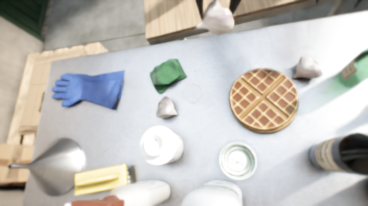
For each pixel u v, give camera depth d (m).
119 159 0.642
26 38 2.015
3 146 1.434
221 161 0.544
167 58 0.701
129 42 1.901
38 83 1.791
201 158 0.579
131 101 0.690
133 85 0.706
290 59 0.592
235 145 0.550
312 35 0.596
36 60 1.932
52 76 0.817
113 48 1.930
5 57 1.815
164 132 0.536
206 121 0.605
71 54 1.824
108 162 0.649
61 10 2.280
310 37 0.595
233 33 0.663
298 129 0.536
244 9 0.662
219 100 0.613
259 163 0.537
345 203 0.468
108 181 0.589
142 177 0.607
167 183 0.579
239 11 0.665
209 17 0.378
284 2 0.633
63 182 0.636
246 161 0.538
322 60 0.569
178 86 0.661
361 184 0.470
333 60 0.561
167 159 0.514
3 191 1.481
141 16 1.952
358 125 0.504
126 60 0.744
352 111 0.516
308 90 0.556
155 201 0.471
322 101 0.540
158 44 0.728
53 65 0.833
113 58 0.763
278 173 0.519
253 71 0.572
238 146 0.549
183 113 0.630
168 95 0.661
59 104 0.767
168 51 0.708
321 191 0.486
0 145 1.444
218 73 0.638
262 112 0.533
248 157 0.539
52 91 0.783
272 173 0.523
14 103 1.858
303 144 0.523
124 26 1.972
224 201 0.320
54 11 2.306
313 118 0.534
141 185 0.463
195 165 0.578
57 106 0.767
